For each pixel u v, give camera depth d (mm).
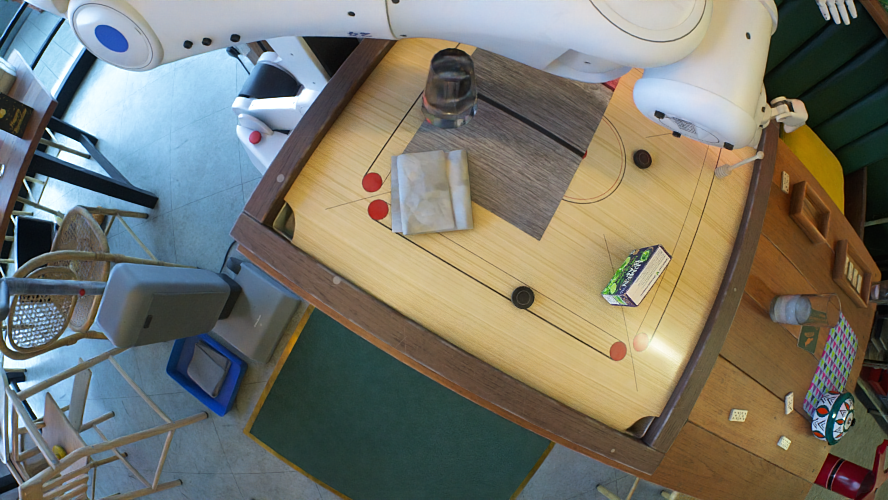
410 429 1201
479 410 1210
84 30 123
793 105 182
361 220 478
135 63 165
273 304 1180
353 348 1233
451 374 437
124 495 809
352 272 470
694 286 470
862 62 474
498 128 493
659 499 1158
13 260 1193
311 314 1245
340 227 477
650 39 115
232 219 1287
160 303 699
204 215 1289
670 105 147
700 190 487
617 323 464
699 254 475
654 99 155
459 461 1187
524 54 168
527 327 464
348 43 614
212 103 1347
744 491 470
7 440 459
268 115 840
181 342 1204
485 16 135
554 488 1175
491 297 468
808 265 525
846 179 813
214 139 1326
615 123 497
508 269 472
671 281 471
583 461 1188
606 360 458
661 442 424
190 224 1284
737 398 496
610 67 168
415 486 1173
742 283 450
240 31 156
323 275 450
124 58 158
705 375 435
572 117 497
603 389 454
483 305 467
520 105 498
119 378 1200
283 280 518
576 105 499
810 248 529
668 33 112
